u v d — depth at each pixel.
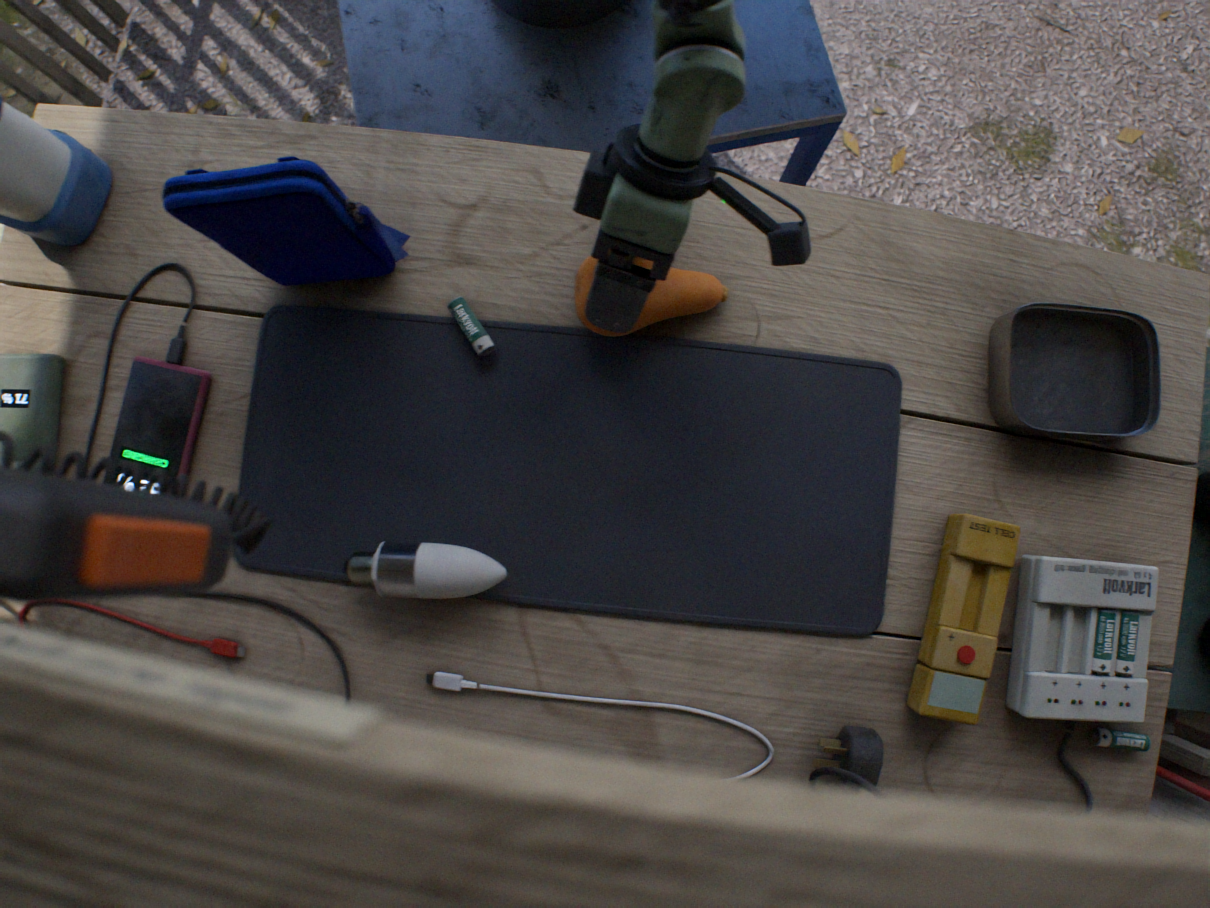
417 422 0.578
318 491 0.575
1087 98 1.519
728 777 0.122
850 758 0.524
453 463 0.576
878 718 0.567
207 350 0.585
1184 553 0.573
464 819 0.102
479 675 0.570
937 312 0.585
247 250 0.488
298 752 0.103
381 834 0.102
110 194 0.594
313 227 0.461
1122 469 0.577
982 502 0.577
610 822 0.102
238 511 0.307
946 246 0.589
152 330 0.587
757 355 0.580
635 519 0.573
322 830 0.102
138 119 0.598
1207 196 1.505
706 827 0.102
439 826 0.102
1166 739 0.809
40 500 0.142
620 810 0.103
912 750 0.565
